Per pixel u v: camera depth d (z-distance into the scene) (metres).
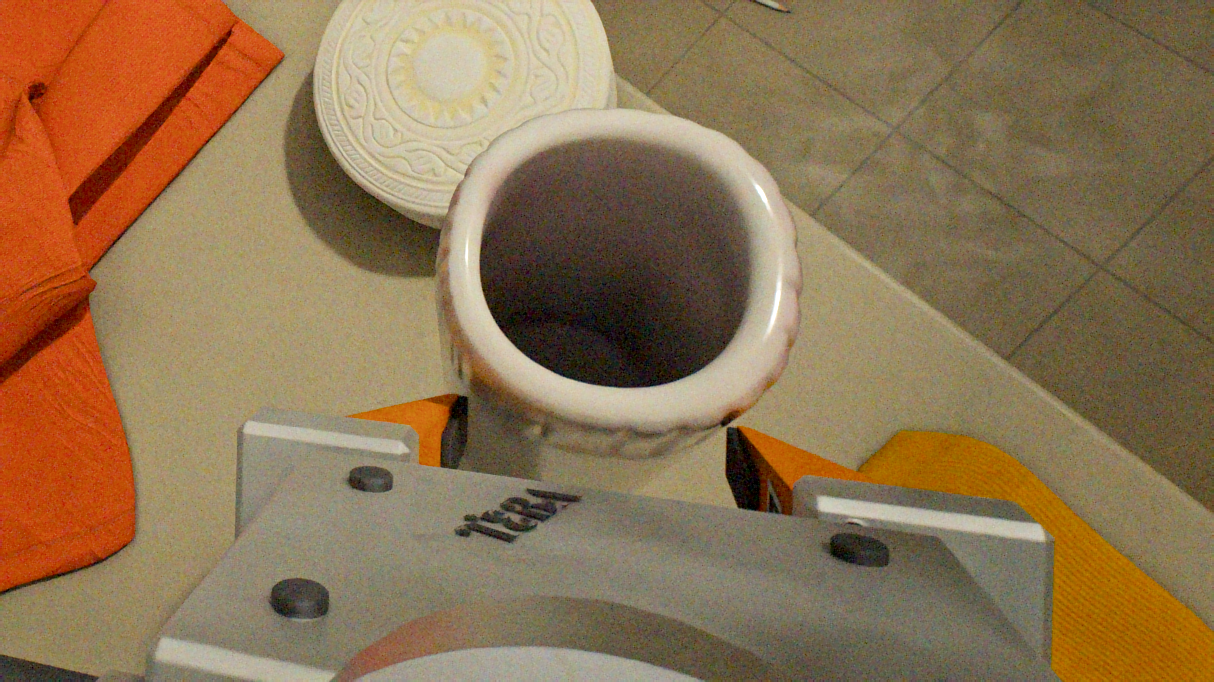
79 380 0.562
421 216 0.470
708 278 0.257
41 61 0.619
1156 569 0.379
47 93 0.572
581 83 0.446
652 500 0.146
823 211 1.241
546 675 0.072
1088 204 1.142
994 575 0.139
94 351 0.564
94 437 0.552
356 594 0.115
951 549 0.134
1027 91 1.188
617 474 0.257
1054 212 1.153
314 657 0.102
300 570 0.121
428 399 0.229
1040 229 1.154
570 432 0.208
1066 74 1.177
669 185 0.230
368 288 0.517
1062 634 0.381
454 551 0.127
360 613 0.111
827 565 0.126
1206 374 1.072
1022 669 0.103
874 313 0.431
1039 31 1.197
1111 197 1.136
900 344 0.425
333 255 0.528
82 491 0.546
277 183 0.549
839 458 0.425
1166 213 1.114
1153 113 1.138
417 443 0.173
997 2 1.220
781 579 0.122
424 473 0.154
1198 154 1.115
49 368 0.569
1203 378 1.072
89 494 0.544
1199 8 1.144
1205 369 1.073
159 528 0.531
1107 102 1.157
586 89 0.445
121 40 0.557
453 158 0.457
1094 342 1.113
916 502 0.145
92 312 0.575
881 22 1.263
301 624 0.108
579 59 0.448
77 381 0.562
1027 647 0.107
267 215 0.547
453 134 0.459
